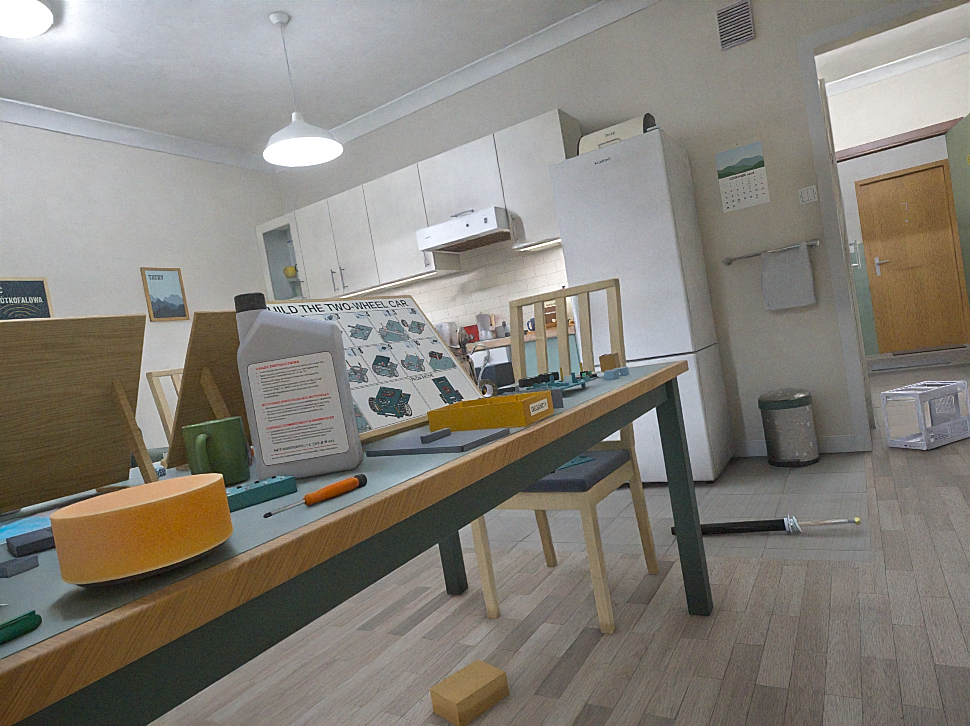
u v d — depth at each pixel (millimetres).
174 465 1164
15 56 3096
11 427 894
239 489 712
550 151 3549
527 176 3643
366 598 2334
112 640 392
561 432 997
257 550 504
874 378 5514
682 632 1687
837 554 2011
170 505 453
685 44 3408
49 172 3700
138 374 1018
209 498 483
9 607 463
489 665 1572
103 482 1053
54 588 494
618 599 1957
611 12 3563
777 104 3213
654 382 1472
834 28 3033
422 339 1312
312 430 823
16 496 943
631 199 3016
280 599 560
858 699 1292
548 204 3596
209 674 494
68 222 3756
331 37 3421
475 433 916
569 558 2387
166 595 427
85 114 3814
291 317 825
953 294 6907
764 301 3270
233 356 1174
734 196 3370
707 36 3346
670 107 3490
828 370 3241
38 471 954
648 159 2950
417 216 4093
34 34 2818
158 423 4075
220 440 863
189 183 4493
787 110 3192
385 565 681
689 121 3447
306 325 821
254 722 1604
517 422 967
